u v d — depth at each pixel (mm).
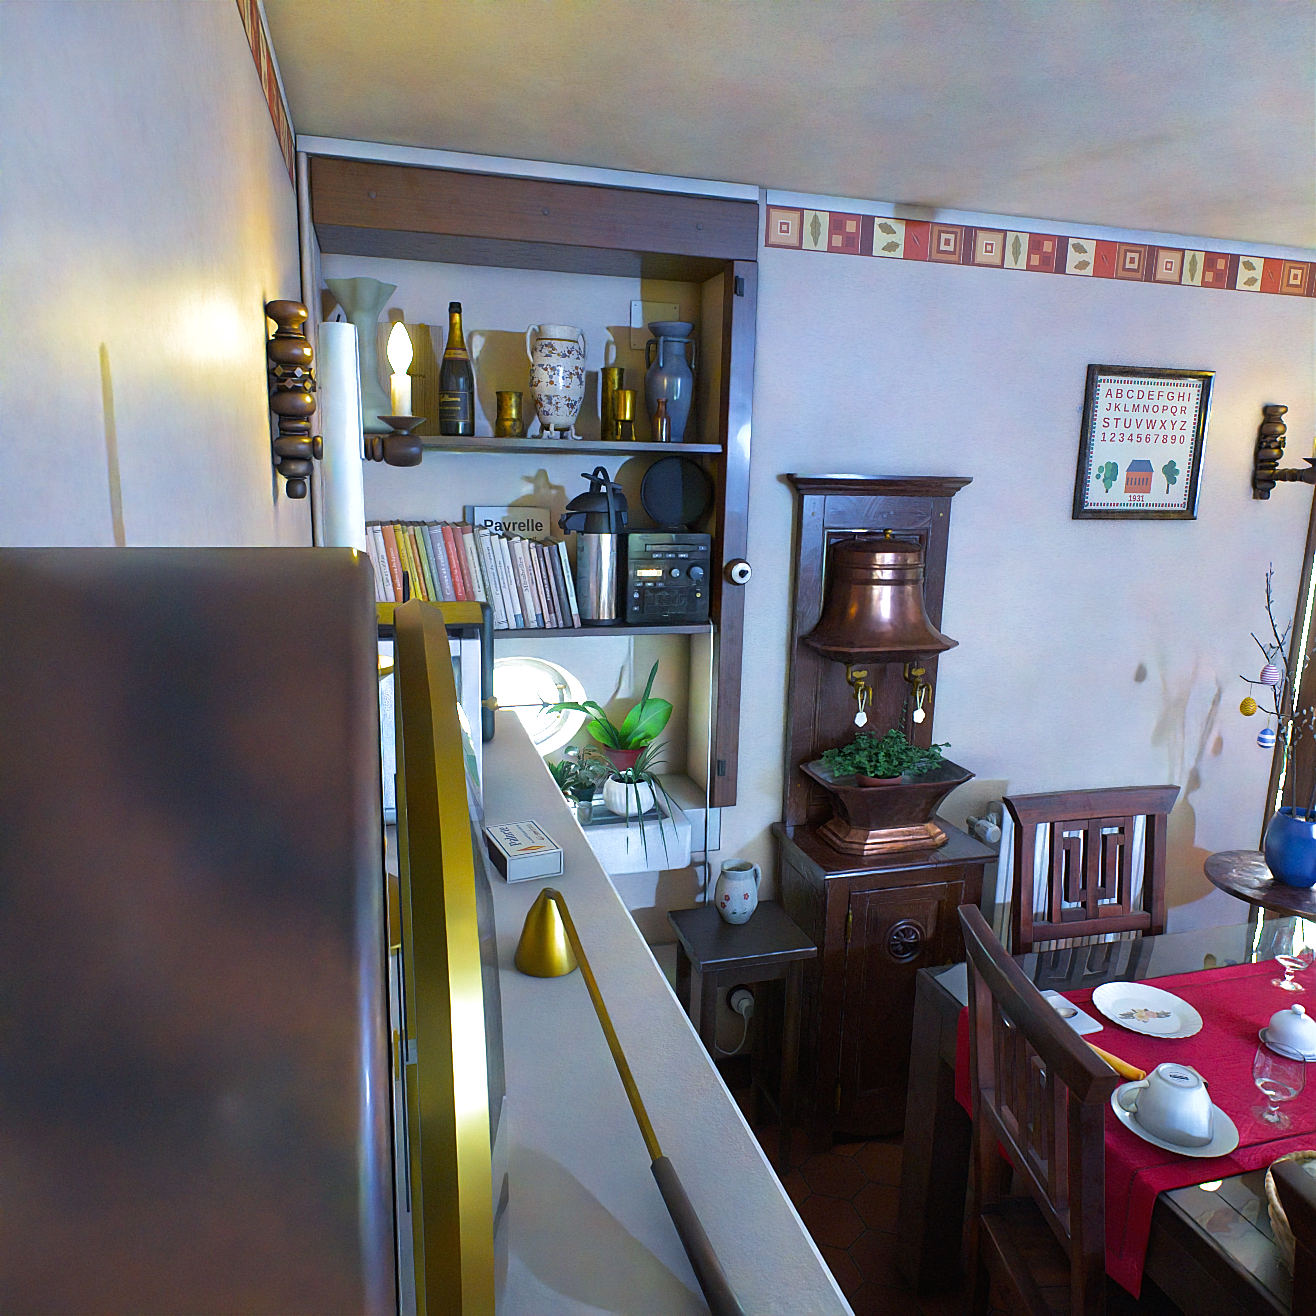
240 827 118
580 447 2379
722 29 1516
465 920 130
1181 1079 1581
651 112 1881
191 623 140
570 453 2691
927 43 1549
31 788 116
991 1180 1778
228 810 119
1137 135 1945
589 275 2612
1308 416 2992
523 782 783
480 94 1809
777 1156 2594
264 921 113
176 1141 103
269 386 1397
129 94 621
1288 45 1526
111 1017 106
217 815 118
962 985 2053
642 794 2567
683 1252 319
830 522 2564
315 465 2193
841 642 2499
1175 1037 1830
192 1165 103
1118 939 3007
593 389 2675
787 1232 328
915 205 2496
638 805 2495
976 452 2690
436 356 2450
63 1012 105
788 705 2667
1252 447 2955
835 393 2538
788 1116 2482
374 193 2126
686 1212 320
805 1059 2609
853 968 2511
